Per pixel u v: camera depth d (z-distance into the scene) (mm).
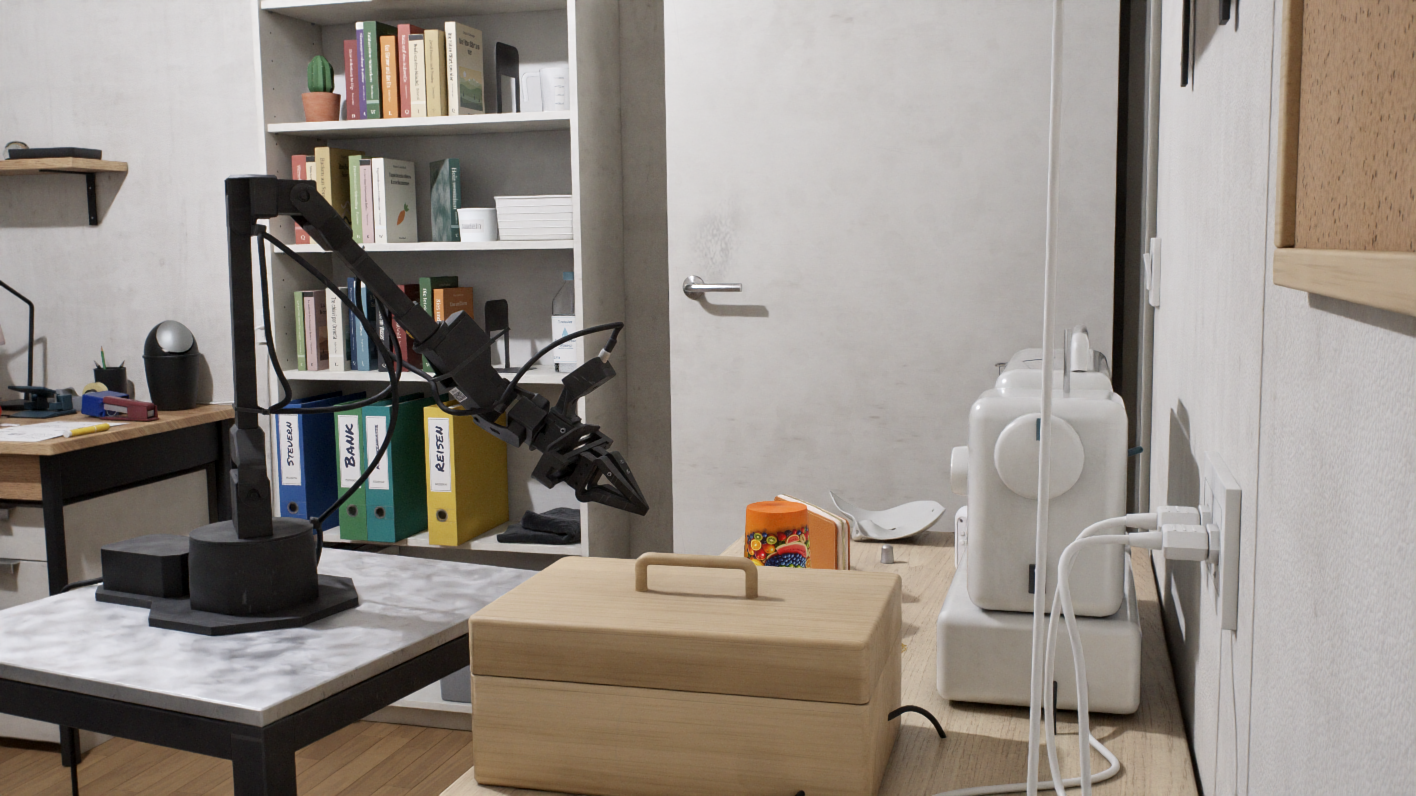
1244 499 755
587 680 942
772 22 2803
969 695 1116
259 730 1064
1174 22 1460
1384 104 381
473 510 3045
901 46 2734
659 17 3016
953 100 2717
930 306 2779
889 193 2776
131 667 1173
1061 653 1090
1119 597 1078
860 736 894
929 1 2708
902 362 2809
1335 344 491
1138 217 2686
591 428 1471
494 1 2953
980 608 1125
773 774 913
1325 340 512
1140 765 996
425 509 3145
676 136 2891
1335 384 490
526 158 3128
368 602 1379
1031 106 2675
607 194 2988
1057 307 2707
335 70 3242
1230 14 880
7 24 3518
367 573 1503
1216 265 942
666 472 3140
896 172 2767
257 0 2988
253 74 3327
